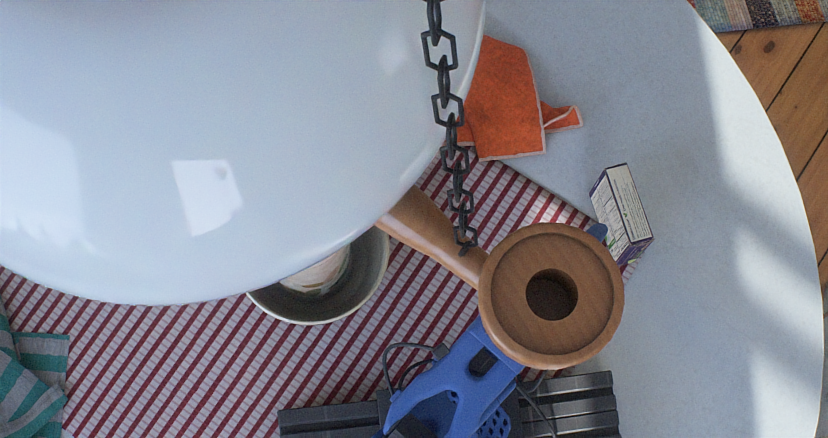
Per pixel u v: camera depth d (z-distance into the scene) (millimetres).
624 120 1134
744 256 1090
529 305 467
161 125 357
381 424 982
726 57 1162
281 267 422
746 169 1120
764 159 1125
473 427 777
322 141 382
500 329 439
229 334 1053
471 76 451
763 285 1080
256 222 390
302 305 1047
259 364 1044
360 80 381
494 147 1111
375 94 388
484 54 1140
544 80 1147
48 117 354
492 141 1111
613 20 1172
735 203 1108
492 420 968
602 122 1133
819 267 1868
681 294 1076
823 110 1967
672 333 1063
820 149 1941
